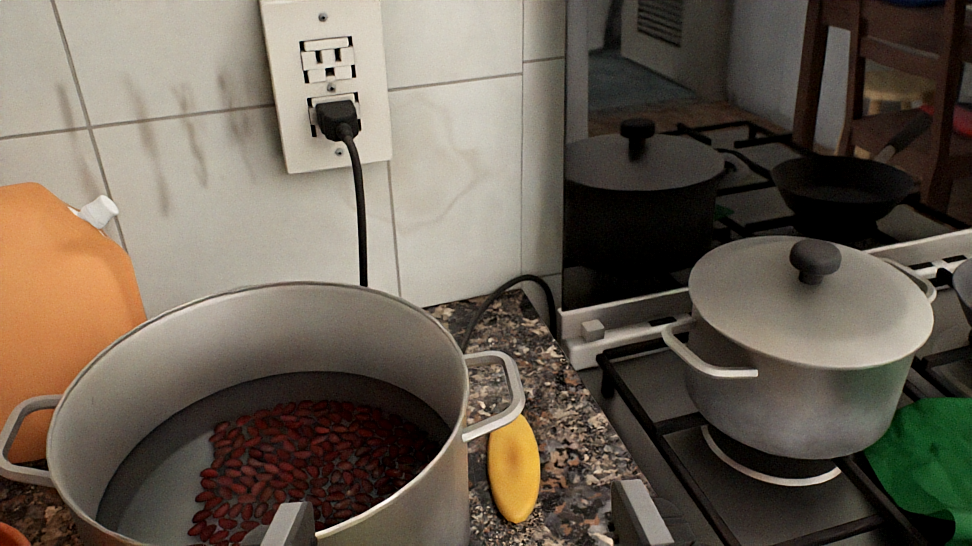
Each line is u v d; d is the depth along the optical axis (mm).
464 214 714
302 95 585
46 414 581
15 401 568
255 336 574
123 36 560
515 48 651
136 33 562
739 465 656
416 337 544
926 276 837
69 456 460
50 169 589
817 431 587
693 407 715
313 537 205
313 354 590
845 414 579
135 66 572
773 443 602
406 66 631
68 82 564
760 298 599
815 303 590
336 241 689
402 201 689
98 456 500
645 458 667
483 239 733
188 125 603
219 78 593
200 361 561
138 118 590
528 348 703
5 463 440
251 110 612
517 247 749
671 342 592
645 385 739
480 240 732
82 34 552
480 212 718
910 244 817
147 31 563
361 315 564
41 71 556
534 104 681
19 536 394
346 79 589
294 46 566
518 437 601
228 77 595
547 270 772
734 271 630
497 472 575
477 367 683
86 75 565
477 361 513
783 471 649
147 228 633
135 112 587
